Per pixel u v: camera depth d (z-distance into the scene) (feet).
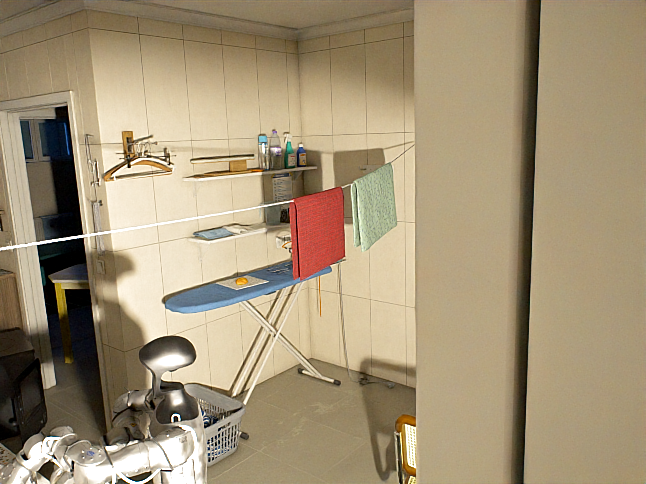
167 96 10.980
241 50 12.316
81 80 10.072
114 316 10.786
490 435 0.291
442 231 0.289
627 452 0.243
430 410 0.313
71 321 19.140
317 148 13.830
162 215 11.151
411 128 12.073
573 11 0.227
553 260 0.249
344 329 13.577
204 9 10.947
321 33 13.092
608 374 0.243
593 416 0.250
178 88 11.158
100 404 12.977
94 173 10.342
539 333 0.259
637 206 0.224
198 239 11.438
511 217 0.265
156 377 4.491
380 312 13.463
